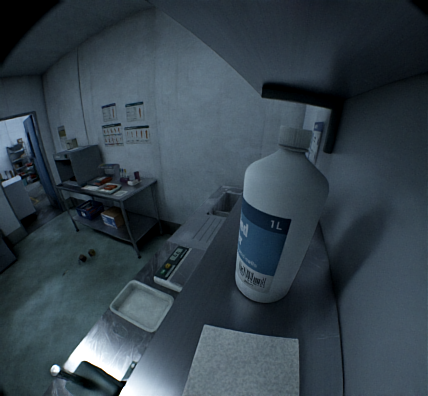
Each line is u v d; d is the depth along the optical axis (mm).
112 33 1020
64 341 989
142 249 2131
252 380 117
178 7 66
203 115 1421
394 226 137
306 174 132
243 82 1177
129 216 2299
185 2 62
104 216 1998
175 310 203
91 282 1581
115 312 532
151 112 1507
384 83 139
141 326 510
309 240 168
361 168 228
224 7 70
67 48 1060
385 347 103
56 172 2392
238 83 1191
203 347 140
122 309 586
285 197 131
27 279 1358
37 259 1655
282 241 154
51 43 812
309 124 879
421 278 90
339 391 124
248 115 1329
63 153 1534
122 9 768
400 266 118
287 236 151
